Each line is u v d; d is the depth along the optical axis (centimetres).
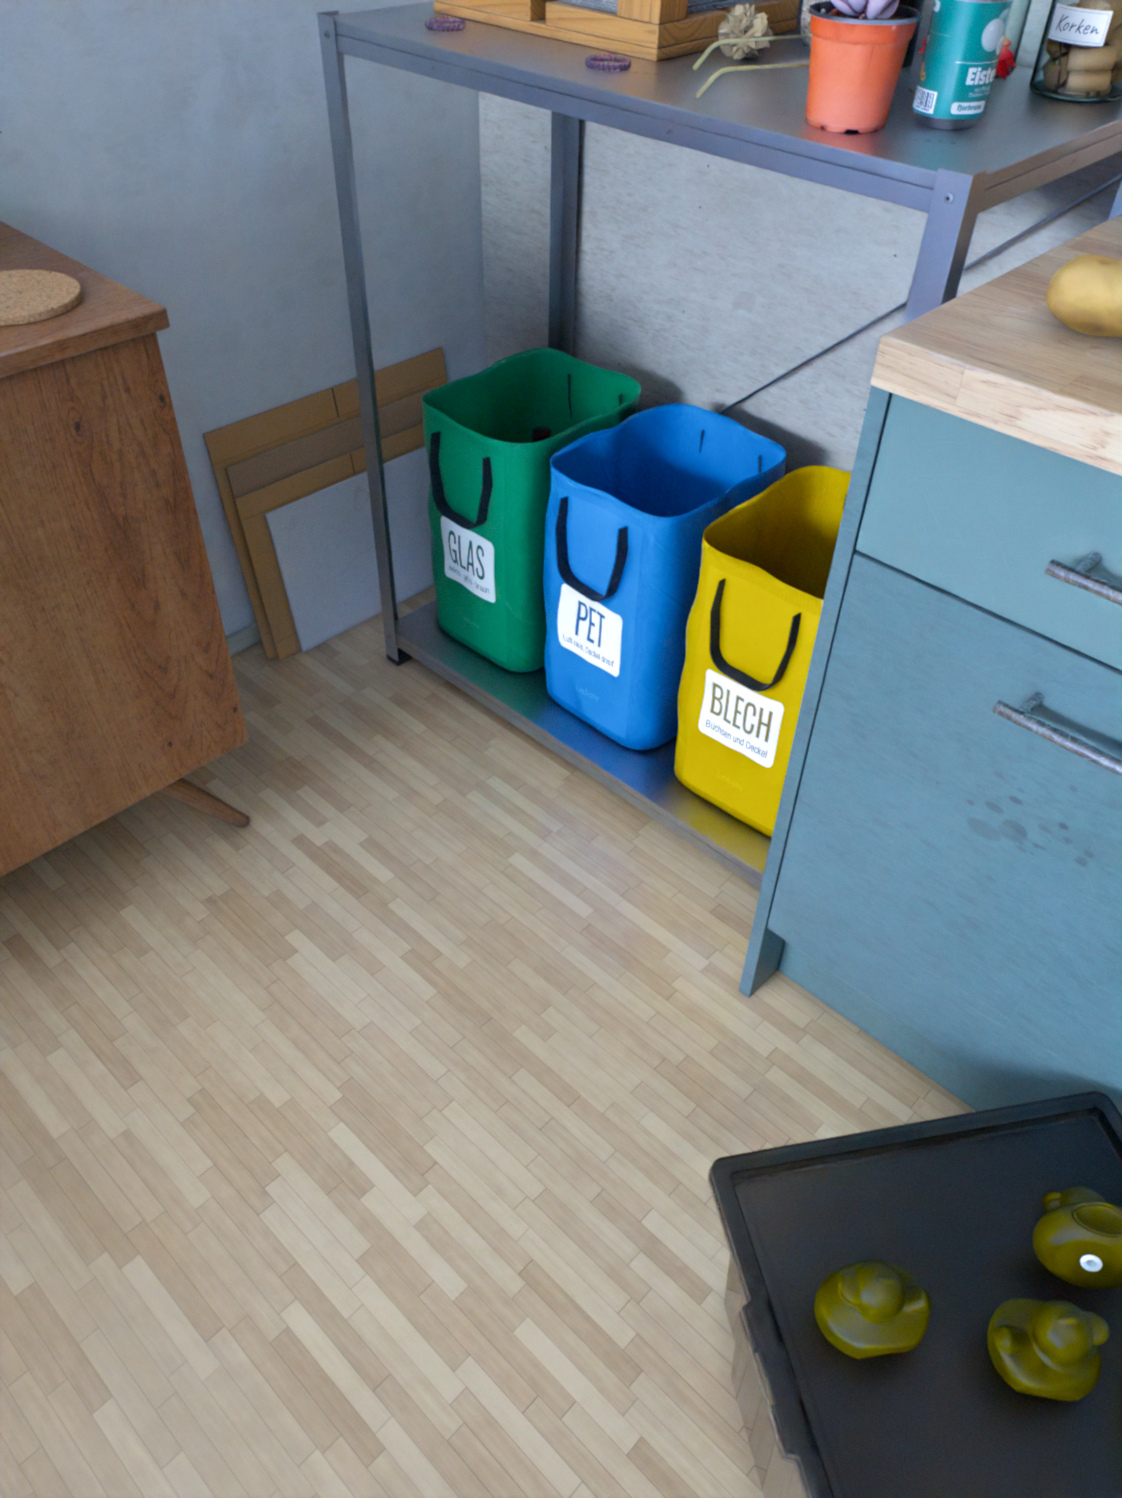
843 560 102.9
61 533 119.0
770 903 135.5
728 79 116.7
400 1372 114.0
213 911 157.5
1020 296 92.0
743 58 124.3
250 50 152.5
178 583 133.0
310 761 180.9
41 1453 108.2
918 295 99.2
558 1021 145.4
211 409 174.6
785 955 149.4
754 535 153.6
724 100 109.9
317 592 199.4
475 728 187.9
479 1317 118.1
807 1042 144.0
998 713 93.8
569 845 168.5
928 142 100.1
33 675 124.8
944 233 95.1
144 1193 127.2
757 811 158.7
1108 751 93.2
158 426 121.2
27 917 155.9
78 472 117.1
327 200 171.8
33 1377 113.0
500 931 156.1
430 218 187.5
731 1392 113.4
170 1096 136.2
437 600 191.3
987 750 101.8
